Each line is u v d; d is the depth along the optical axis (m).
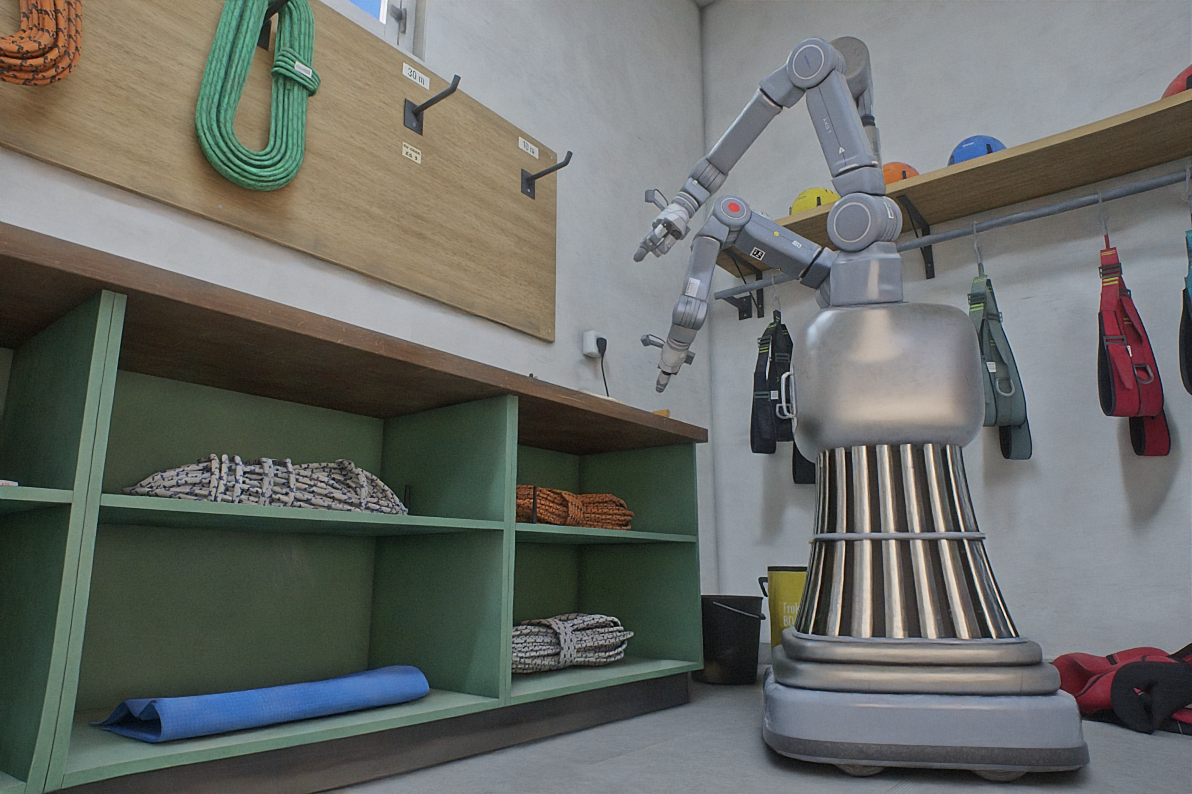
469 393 1.518
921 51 2.809
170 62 1.498
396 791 1.170
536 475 2.180
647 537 1.846
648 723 1.707
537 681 1.615
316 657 1.576
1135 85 2.344
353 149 1.835
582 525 1.880
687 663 1.943
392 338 1.271
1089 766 1.314
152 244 1.449
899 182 2.440
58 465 0.957
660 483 2.131
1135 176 2.300
